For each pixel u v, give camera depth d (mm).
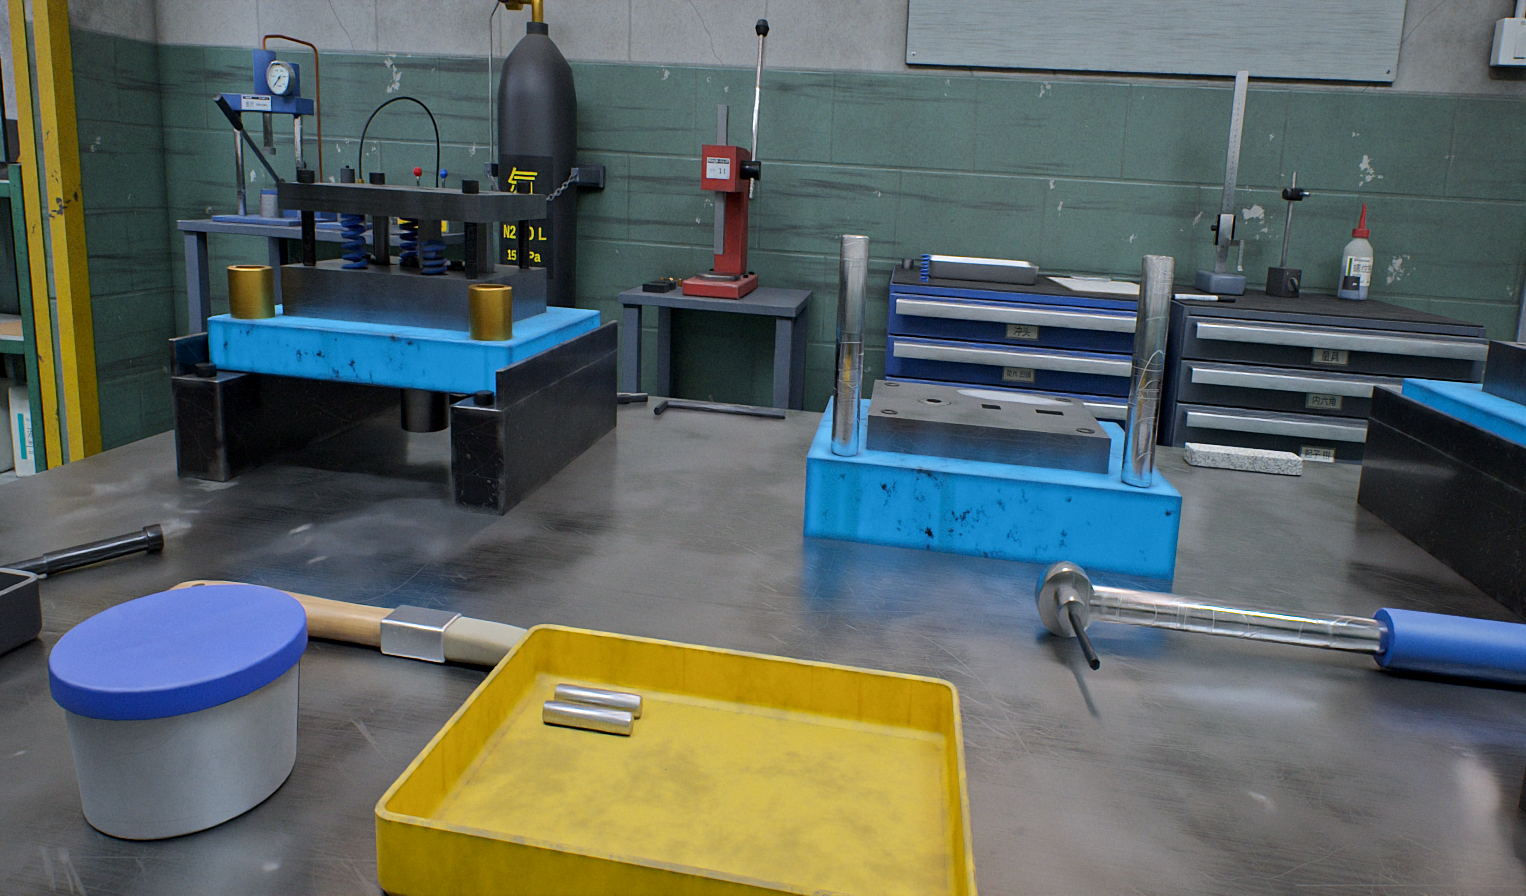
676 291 2443
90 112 2682
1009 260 2569
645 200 2716
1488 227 2358
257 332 698
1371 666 509
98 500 639
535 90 2468
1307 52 2354
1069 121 2488
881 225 2613
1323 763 416
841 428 644
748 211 2670
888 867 329
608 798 357
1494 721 460
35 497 638
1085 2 2424
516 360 676
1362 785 402
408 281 709
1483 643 487
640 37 2648
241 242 2958
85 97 2663
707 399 2776
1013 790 384
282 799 353
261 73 2541
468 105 2764
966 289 2071
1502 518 608
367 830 339
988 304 2052
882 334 2658
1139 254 2509
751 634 504
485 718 384
